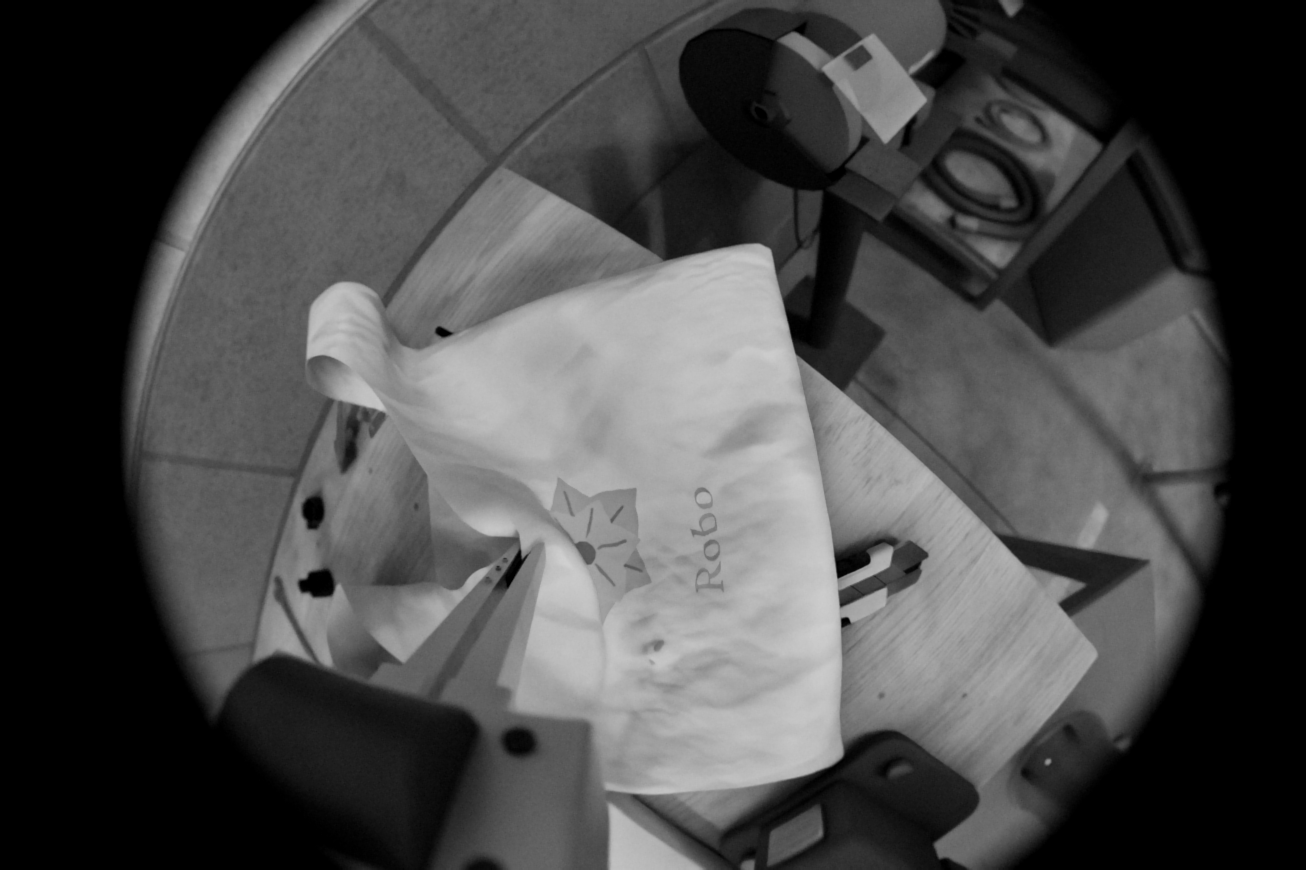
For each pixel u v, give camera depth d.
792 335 1.144
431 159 0.285
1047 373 0.930
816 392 0.241
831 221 0.549
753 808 0.202
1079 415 0.879
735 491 0.205
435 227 0.347
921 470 0.218
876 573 0.204
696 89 0.267
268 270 0.216
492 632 0.101
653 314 0.226
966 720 0.179
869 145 0.241
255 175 0.156
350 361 0.182
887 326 1.088
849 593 0.206
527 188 0.327
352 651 0.229
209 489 0.246
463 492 0.171
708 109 0.285
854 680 0.206
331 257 0.267
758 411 0.203
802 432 0.201
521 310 0.261
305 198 0.208
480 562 0.277
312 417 0.348
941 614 0.200
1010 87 0.848
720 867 0.183
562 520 0.253
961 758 0.172
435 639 0.092
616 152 0.455
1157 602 0.662
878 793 0.172
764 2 0.367
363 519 0.321
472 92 0.261
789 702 0.169
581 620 0.188
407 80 0.206
